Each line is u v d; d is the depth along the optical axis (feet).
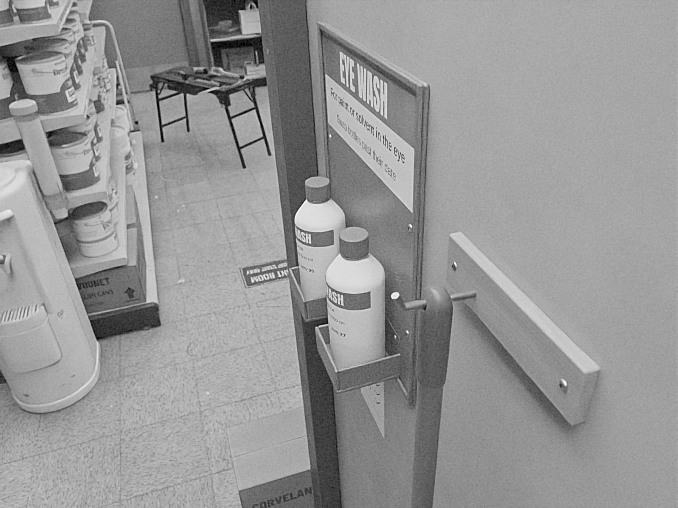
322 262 2.636
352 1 2.085
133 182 12.096
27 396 7.279
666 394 0.999
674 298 0.938
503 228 1.405
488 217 1.464
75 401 7.535
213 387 7.673
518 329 1.360
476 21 1.330
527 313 1.310
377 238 2.317
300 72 2.819
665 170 0.902
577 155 1.092
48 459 6.813
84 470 6.656
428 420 1.710
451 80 1.502
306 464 5.200
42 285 6.686
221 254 10.485
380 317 2.274
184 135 15.765
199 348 8.345
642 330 1.023
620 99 0.961
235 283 9.687
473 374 1.749
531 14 1.136
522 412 1.505
